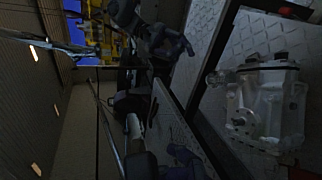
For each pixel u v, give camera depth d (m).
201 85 0.747
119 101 1.359
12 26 6.672
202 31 0.665
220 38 0.598
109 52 4.775
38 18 9.432
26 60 7.631
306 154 0.368
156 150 1.306
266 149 0.330
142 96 1.389
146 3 0.978
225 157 0.632
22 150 6.684
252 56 0.462
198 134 0.816
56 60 11.389
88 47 4.620
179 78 0.909
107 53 4.765
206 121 0.739
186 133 0.772
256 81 0.343
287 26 0.386
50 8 10.809
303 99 0.345
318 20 0.370
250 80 0.361
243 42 0.512
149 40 0.459
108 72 18.509
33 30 8.589
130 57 1.622
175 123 0.881
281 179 0.427
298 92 0.337
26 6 8.004
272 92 0.323
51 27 10.840
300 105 0.350
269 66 0.328
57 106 11.584
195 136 0.819
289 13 0.452
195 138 0.755
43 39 3.902
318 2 0.964
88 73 17.687
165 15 1.028
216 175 0.612
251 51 0.487
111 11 0.430
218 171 0.690
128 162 0.079
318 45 0.333
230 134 0.425
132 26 0.485
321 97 0.334
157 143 1.257
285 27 0.391
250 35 0.486
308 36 0.348
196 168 0.154
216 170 0.693
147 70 1.455
